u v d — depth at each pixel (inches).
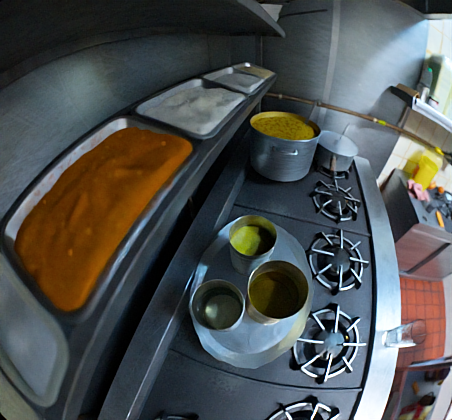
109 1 2.92
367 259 21.00
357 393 9.49
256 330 15.47
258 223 18.54
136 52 12.22
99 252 4.84
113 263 4.96
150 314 16.29
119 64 11.25
